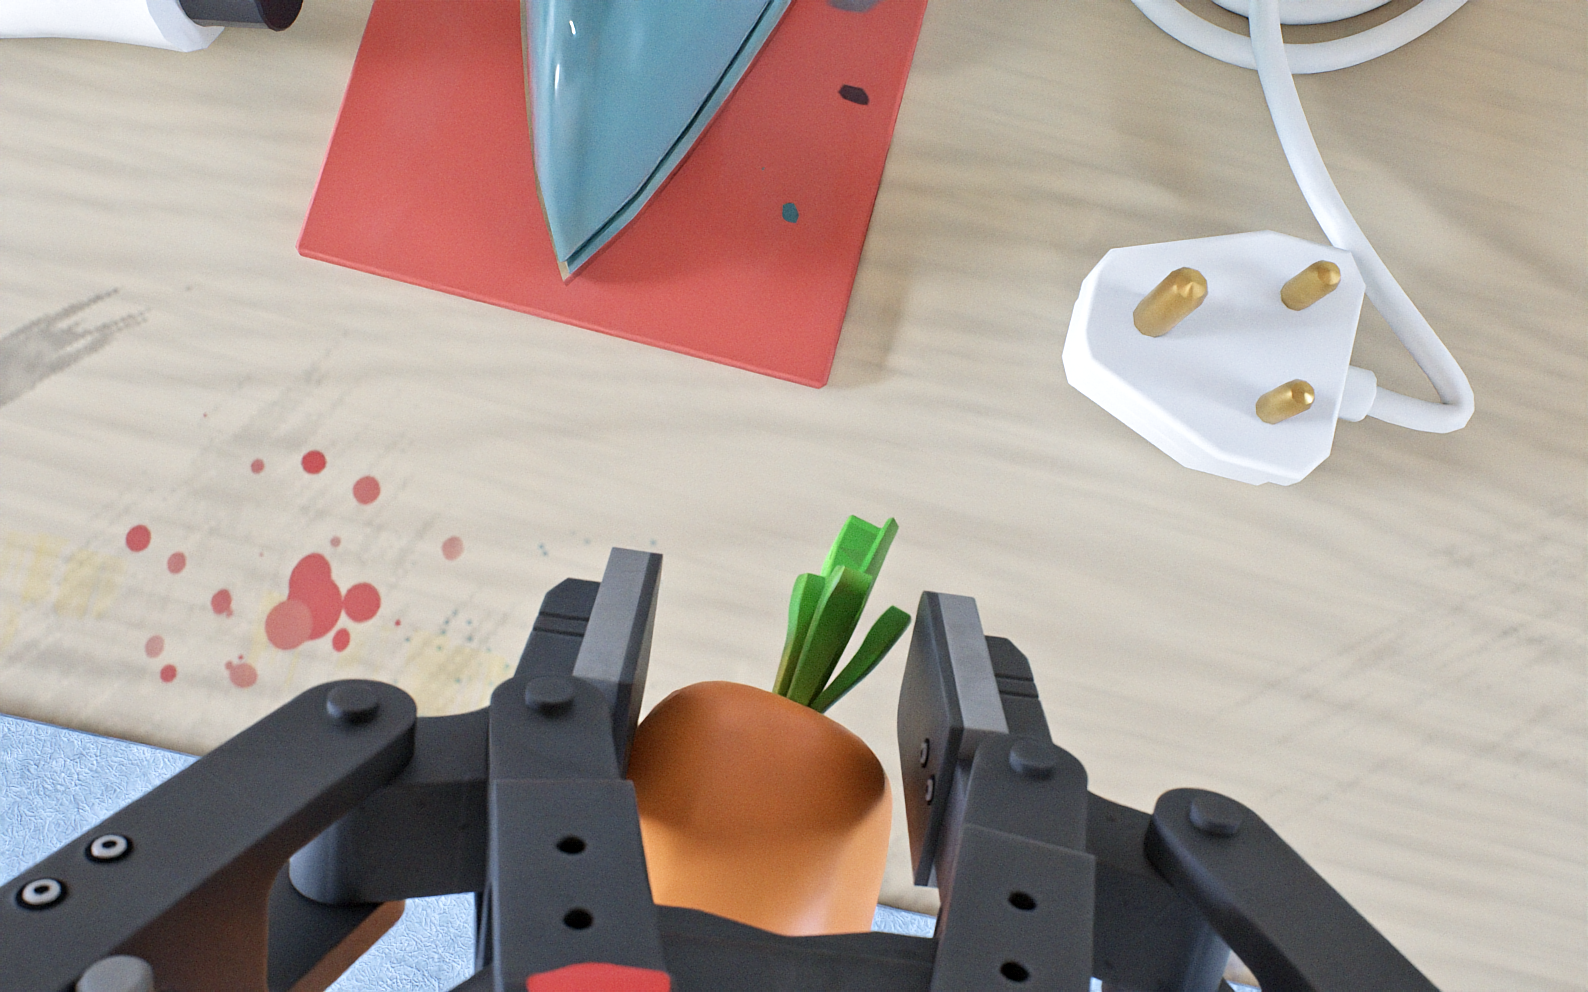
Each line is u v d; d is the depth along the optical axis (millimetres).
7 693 304
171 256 317
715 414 317
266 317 316
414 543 311
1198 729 312
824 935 120
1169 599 316
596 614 164
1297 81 332
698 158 321
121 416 313
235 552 310
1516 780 314
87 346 314
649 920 107
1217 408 291
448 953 297
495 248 316
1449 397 310
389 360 316
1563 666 317
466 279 315
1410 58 334
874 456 317
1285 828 310
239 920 117
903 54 325
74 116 321
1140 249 295
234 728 305
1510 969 308
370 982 295
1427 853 311
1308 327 294
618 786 123
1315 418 291
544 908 107
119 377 314
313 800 122
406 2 323
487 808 132
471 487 313
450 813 137
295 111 323
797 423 318
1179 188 328
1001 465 318
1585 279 329
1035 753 146
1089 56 331
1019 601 315
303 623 308
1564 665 317
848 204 320
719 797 164
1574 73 335
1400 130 332
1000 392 320
